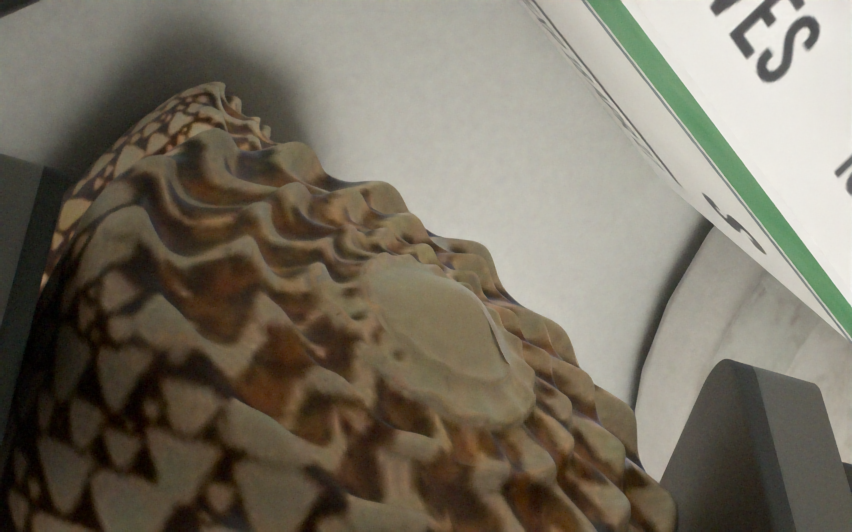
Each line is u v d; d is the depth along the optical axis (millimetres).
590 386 171
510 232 410
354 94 378
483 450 154
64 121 352
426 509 147
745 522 160
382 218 169
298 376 148
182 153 163
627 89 361
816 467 164
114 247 149
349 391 148
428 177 394
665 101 337
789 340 408
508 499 153
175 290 149
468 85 390
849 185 333
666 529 170
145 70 355
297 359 148
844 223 336
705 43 306
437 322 155
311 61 371
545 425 161
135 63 354
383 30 375
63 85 349
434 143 391
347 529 143
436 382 153
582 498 161
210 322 149
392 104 383
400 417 151
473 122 394
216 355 145
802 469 163
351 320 152
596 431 168
